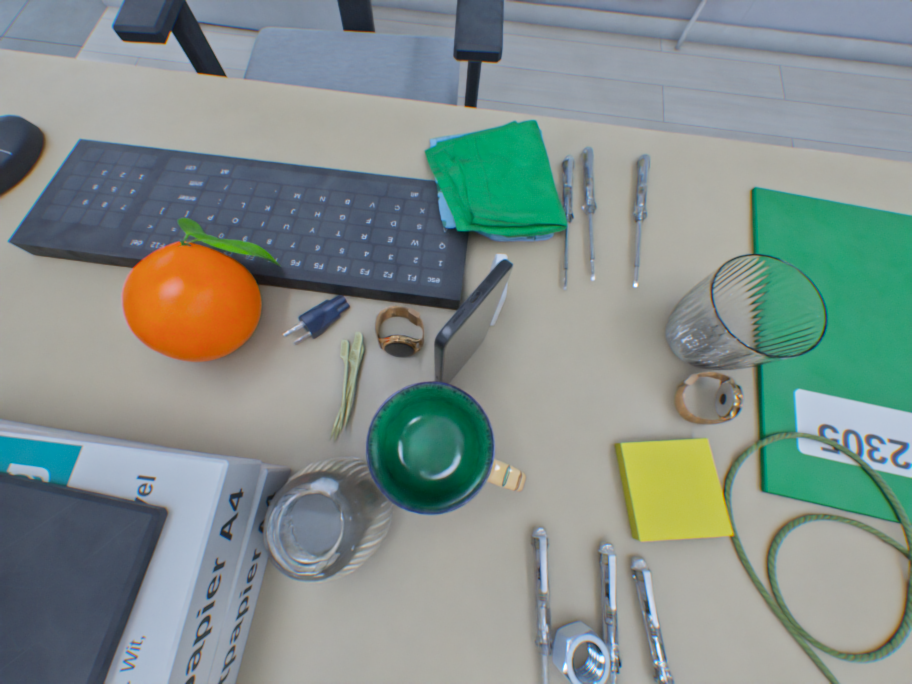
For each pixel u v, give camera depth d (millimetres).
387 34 825
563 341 355
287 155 419
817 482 312
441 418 315
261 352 349
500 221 352
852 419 328
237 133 428
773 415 329
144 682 191
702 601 291
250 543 262
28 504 205
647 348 353
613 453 324
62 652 185
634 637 283
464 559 298
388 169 415
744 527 307
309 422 330
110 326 356
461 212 355
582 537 304
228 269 293
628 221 396
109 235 360
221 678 250
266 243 360
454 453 308
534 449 324
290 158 418
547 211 372
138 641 197
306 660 277
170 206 375
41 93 445
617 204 403
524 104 1424
